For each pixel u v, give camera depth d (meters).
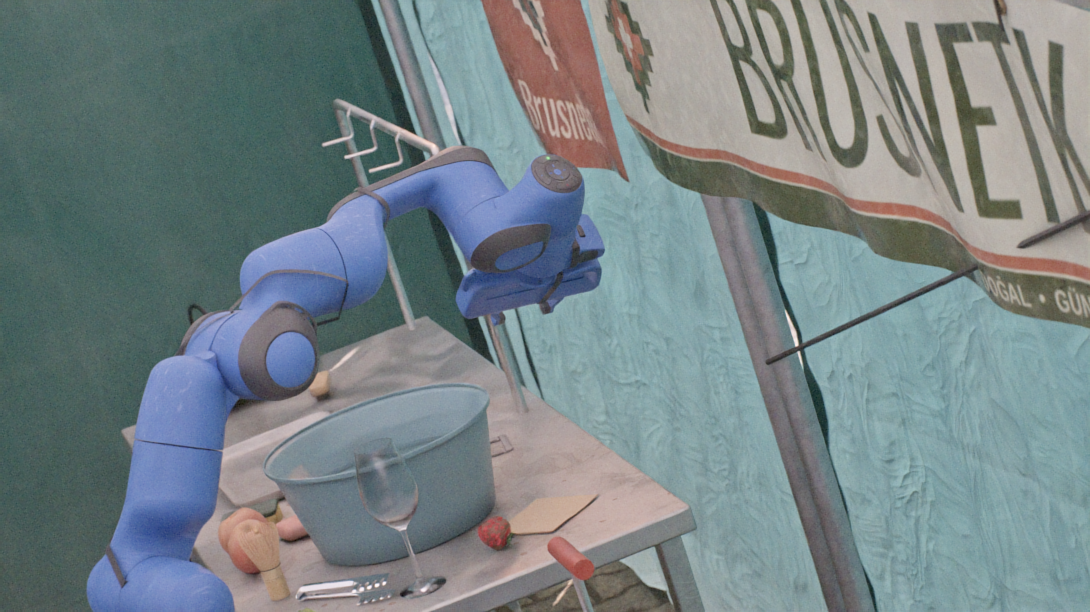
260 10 6.069
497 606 4.025
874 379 4.052
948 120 3.164
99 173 6.018
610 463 4.372
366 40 6.153
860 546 4.377
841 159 3.551
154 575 3.400
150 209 6.062
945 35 3.106
